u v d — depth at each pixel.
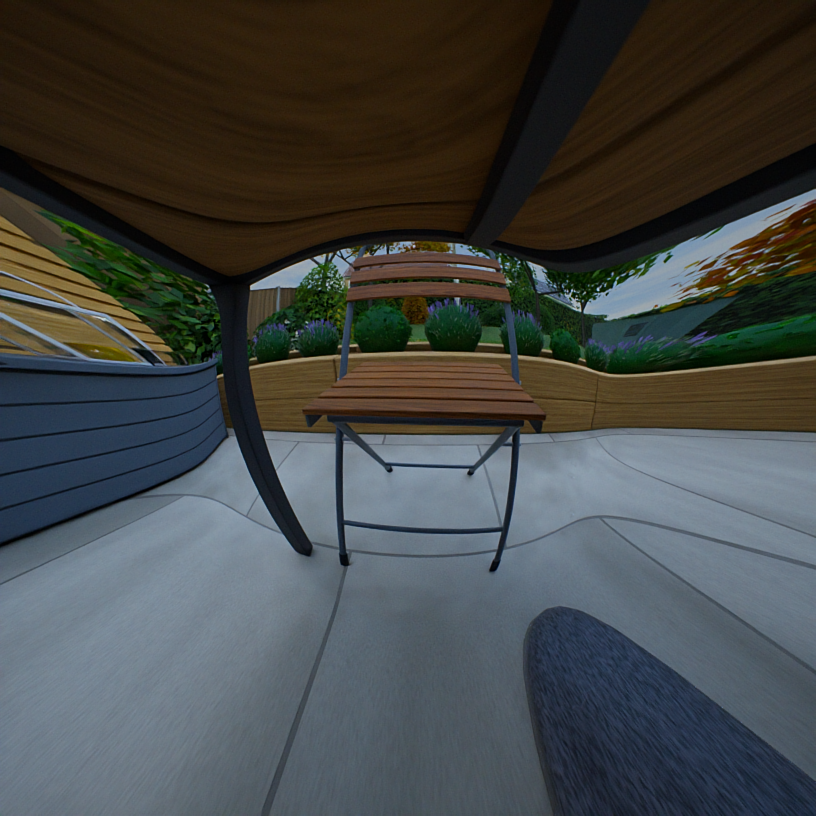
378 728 0.259
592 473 0.728
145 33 0.099
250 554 0.459
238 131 0.109
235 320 0.273
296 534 0.495
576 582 0.370
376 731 0.258
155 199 0.157
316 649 0.301
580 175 0.134
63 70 0.118
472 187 0.124
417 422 0.391
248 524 0.585
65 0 0.102
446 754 0.251
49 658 0.385
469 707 0.265
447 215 0.159
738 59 0.127
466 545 0.588
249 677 0.299
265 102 0.100
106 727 0.315
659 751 0.253
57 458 0.592
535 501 0.706
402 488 0.840
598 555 0.416
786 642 0.379
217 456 0.960
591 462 0.809
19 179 0.168
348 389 0.428
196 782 0.271
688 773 0.251
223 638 0.333
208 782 0.268
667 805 0.239
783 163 0.196
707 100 0.131
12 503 0.576
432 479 0.880
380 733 0.257
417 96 0.094
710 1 0.105
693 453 0.820
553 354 1.233
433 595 0.426
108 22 0.101
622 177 0.146
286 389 1.153
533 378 1.030
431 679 0.274
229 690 0.298
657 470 0.702
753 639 0.370
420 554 0.573
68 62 0.115
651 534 0.475
